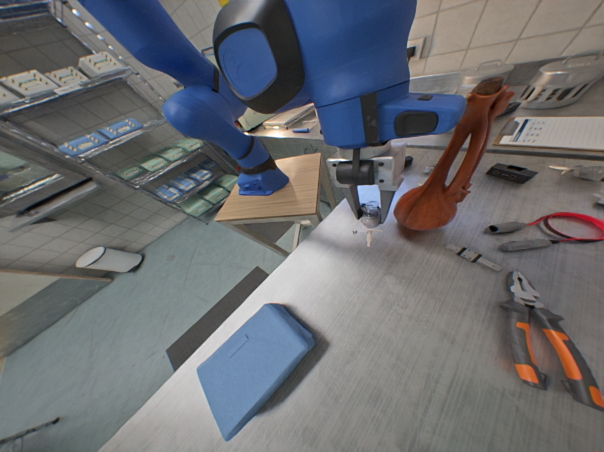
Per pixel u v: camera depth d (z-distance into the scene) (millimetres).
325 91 140
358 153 181
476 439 197
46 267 1464
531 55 643
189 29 1306
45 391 1147
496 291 281
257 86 152
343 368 265
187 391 294
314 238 445
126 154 1489
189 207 1788
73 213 1428
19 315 1348
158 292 1470
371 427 221
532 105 575
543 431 190
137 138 1491
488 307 271
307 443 225
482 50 691
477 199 404
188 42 315
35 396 1142
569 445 181
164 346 1152
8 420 1084
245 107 452
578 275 270
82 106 1216
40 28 980
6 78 811
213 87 371
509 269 297
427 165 524
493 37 651
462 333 258
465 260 323
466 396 219
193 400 284
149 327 1272
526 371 206
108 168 1451
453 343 253
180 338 1158
